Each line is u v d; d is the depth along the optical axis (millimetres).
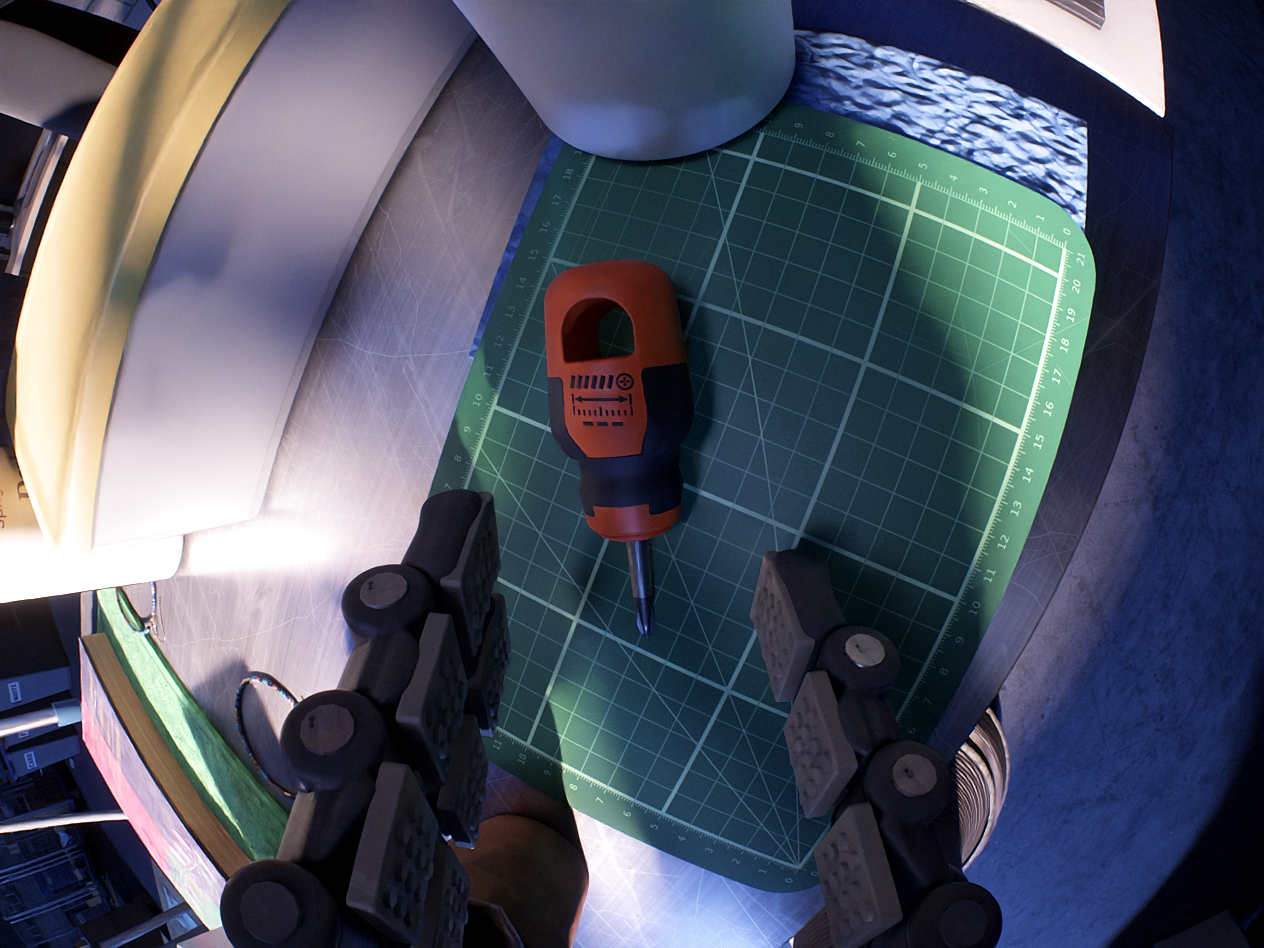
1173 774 740
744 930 163
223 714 241
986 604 140
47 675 1959
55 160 779
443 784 74
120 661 279
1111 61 150
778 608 106
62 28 145
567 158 175
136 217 106
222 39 99
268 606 223
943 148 142
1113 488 834
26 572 146
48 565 158
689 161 163
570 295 131
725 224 160
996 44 132
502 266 185
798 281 155
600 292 128
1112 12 143
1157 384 792
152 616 262
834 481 153
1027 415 136
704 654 164
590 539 173
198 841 225
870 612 150
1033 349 135
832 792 79
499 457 182
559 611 177
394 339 198
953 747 145
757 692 159
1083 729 839
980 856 894
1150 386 799
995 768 739
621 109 134
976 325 140
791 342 156
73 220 132
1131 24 139
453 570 90
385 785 57
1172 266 758
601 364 131
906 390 147
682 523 165
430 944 59
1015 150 134
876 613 150
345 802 54
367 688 69
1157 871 712
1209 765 697
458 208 191
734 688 161
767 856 158
